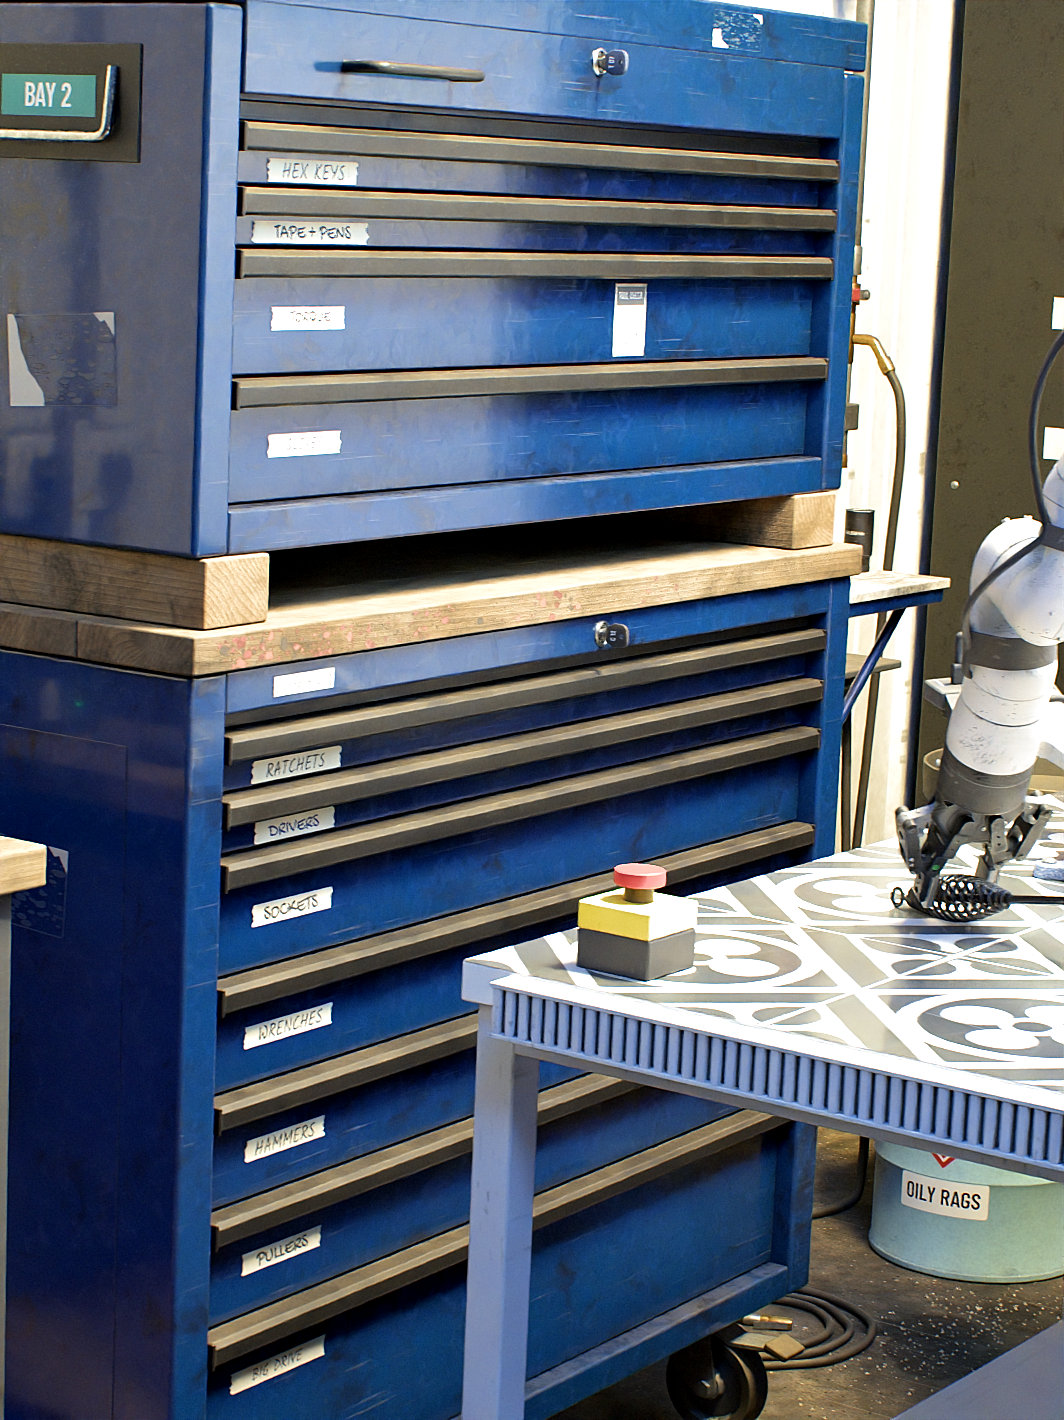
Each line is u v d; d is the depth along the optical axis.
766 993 2.421
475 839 3.121
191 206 2.654
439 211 2.917
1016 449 4.927
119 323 2.714
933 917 2.705
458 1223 3.183
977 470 4.969
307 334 2.822
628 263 3.189
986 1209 4.252
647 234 3.258
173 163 2.660
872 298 4.871
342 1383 3.053
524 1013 2.417
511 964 2.477
